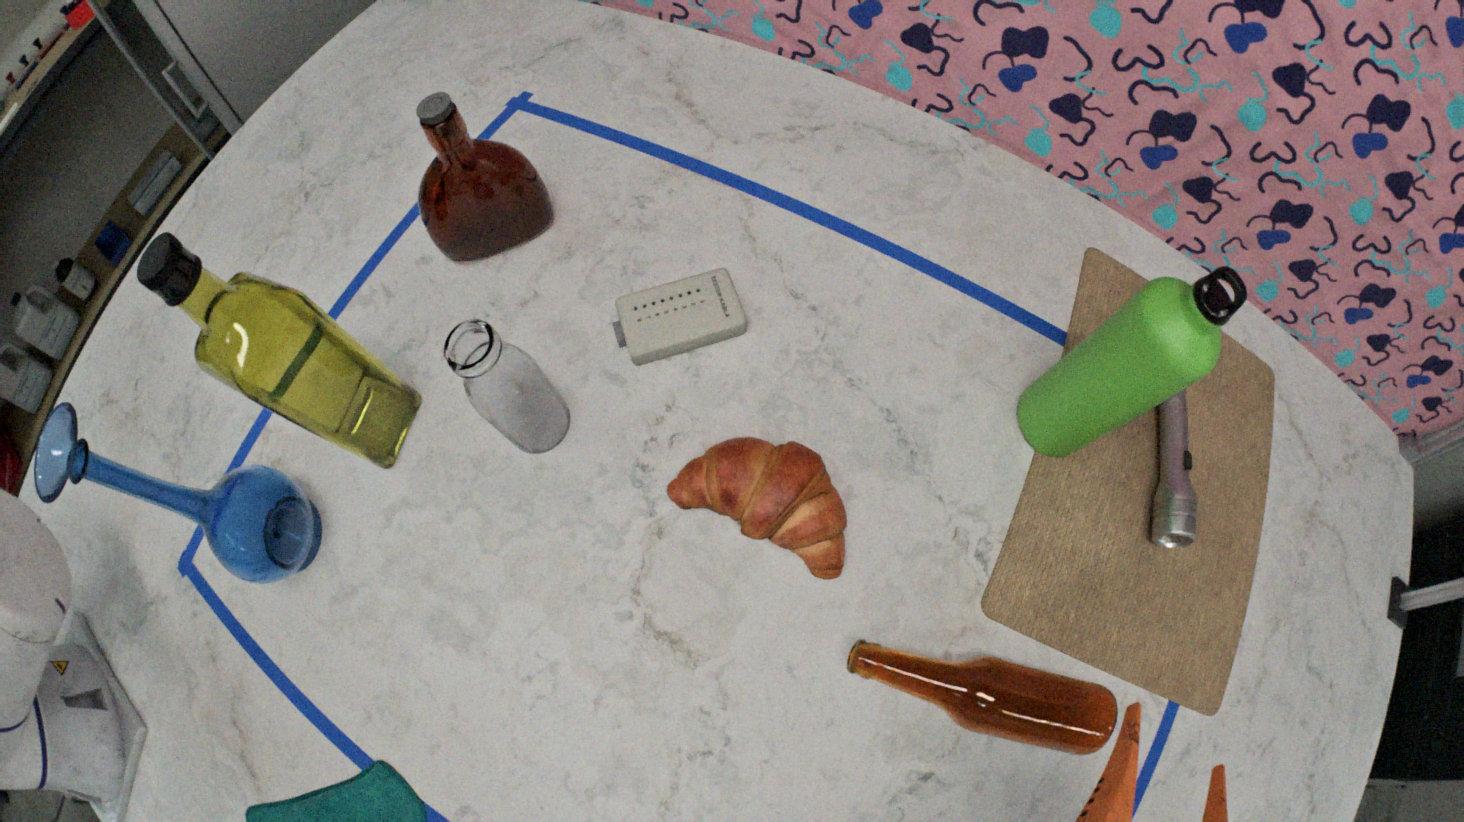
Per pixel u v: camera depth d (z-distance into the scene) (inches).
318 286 21.03
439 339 19.99
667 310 19.17
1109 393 13.65
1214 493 17.32
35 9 24.96
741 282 20.77
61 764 8.61
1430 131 8.17
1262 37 11.78
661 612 16.55
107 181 51.44
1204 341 10.88
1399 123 9.27
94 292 45.61
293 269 21.42
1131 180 20.66
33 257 41.90
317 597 16.32
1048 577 16.53
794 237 21.53
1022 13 17.53
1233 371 19.28
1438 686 16.97
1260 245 18.25
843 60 24.22
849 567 17.03
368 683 15.33
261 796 13.20
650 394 19.17
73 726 10.12
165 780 12.59
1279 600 15.59
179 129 56.45
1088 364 14.24
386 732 14.74
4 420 38.77
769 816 14.15
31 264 41.86
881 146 23.44
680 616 16.51
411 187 22.88
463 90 25.30
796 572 17.00
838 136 23.62
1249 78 13.36
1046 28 17.46
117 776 11.27
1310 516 16.80
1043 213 22.26
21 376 35.80
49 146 38.31
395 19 28.71
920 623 16.32
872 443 18.51
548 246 21.44
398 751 14.53
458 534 17.35
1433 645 19.85
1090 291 20.60
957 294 20.64
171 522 16.95
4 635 6.38
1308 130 12.87
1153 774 13.69
